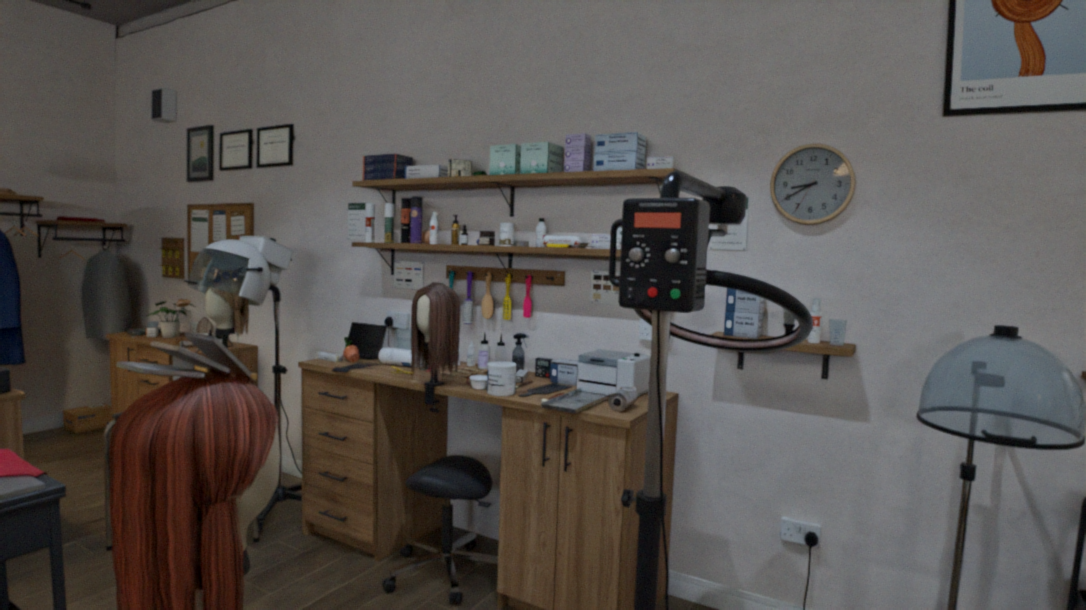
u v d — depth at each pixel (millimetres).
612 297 2758
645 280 1317
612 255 1403
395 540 2977
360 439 2861
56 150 4520
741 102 2439
